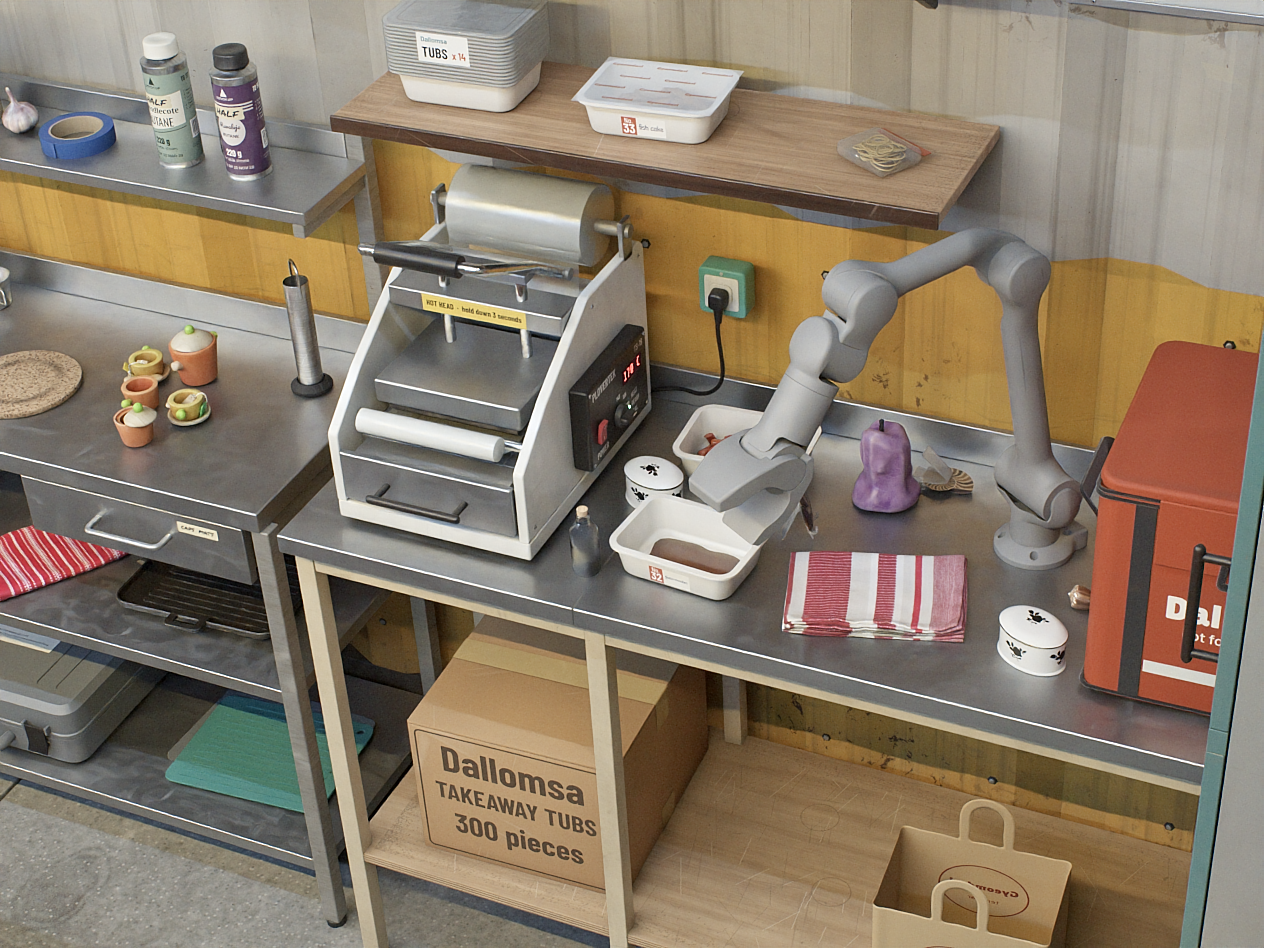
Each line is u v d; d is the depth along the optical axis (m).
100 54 3.402
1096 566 2.530
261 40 3.229
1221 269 2.739
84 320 3.570
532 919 3.563
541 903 3.249
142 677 3.831
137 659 3.413
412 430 2.862
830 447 3.093
